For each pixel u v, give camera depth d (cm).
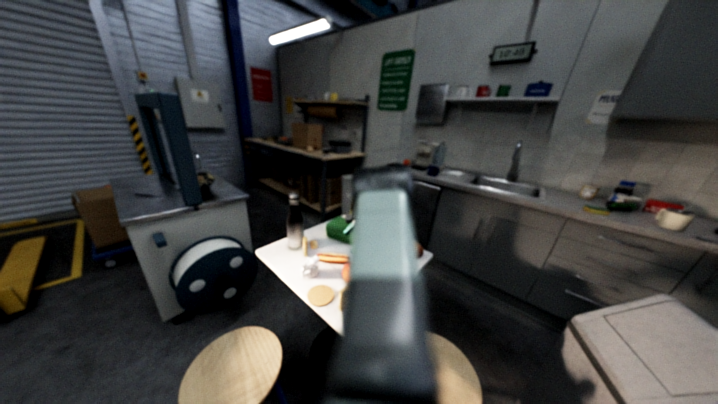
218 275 118.7
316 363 119.2
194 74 289.4
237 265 125.6
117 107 246.6
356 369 14.4
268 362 76.8
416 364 14.3
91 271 172.1
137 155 271.6
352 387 14.1
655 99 113.9
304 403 103.1
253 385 70.0
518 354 133.4
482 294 179.5
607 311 77.6
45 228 223.0
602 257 123.3
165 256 116.4
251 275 135.2
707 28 100.0
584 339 76.9
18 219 220.1
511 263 155.3
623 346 67.7
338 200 297.7
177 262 115.8
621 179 146.6
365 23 243.8
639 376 60.7
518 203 140.4
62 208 239.0
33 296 147.0
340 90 292.3
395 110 245.6
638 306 72.8
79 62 218.7
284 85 372.3
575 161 159.1
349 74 275.9
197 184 116.7
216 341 82.4
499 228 154.9
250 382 70.7
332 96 275.1
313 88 326.3
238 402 65.7
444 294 176.4
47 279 161.5
